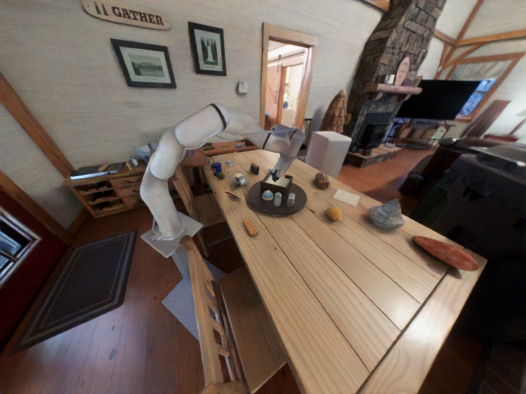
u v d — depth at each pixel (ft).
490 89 12.285
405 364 1.334
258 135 1.776
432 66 13.459
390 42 8.172
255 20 5.954
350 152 11.304
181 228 2.461
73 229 5.228
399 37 8.339
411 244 2.435
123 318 3.399
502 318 2.734
